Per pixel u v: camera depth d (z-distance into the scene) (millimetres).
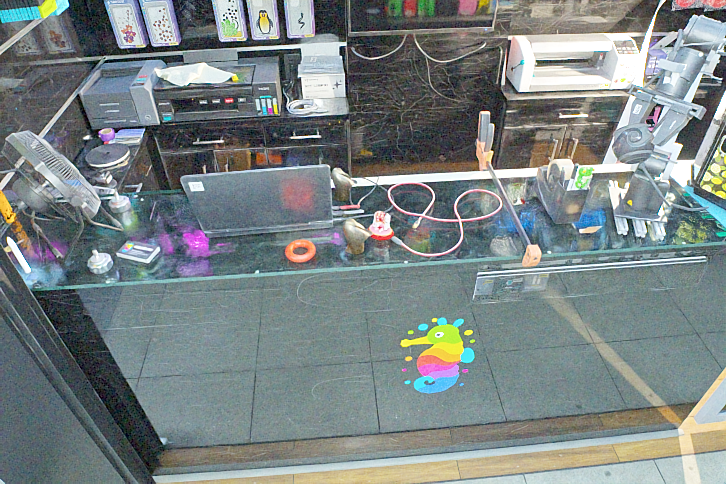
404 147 2325
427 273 1237
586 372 1587
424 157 2369
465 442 1825
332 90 2126
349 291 1256
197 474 1816
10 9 1417
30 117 1575
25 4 1413
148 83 1916
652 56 2161
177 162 2129
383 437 1752
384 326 1356
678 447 1858
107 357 1353
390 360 1458
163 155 2102
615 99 2143
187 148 2090
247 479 1807
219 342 1347
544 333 1434
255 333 1334
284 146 2122
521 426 1782
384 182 1447
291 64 2198
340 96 2147
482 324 1384
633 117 1029
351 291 1257
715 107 2265
